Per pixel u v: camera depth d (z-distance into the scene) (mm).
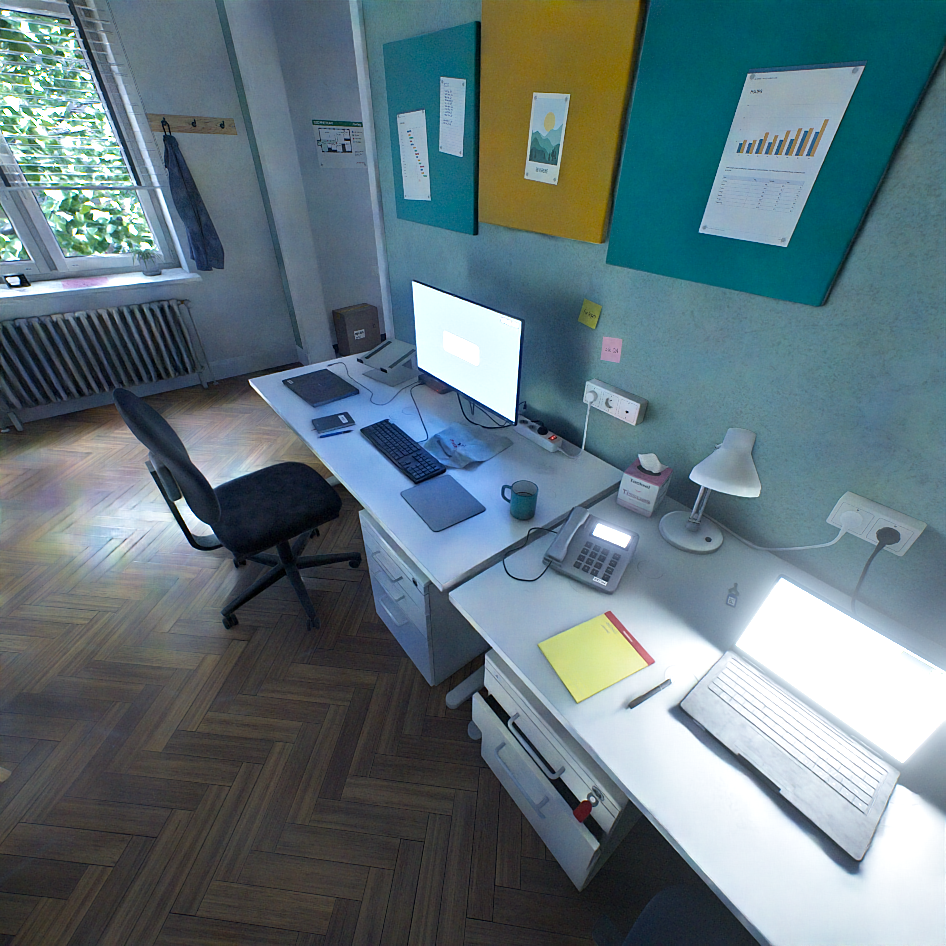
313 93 3413
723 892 705
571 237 1445
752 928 680
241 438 3127
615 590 1167
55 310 3094
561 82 1297
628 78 1162
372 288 4372
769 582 1197
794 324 1086
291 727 1589
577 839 1016
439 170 1812
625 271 1371
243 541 1641
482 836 1349
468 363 1631
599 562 1196
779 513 1271
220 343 3783
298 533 1731
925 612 1095
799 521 1238
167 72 2917
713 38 1001
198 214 3155
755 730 883
